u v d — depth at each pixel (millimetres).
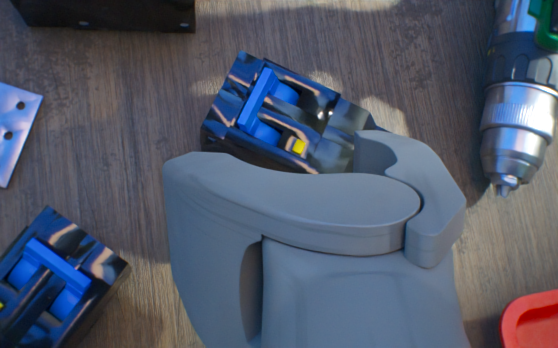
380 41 438
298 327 177
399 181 228
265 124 346
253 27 426
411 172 235
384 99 430
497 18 421
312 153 342
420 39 443
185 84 411
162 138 402
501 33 413
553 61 390
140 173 396
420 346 159
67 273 304
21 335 303
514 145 389
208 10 424
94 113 399
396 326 165
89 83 402
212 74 415
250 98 337
